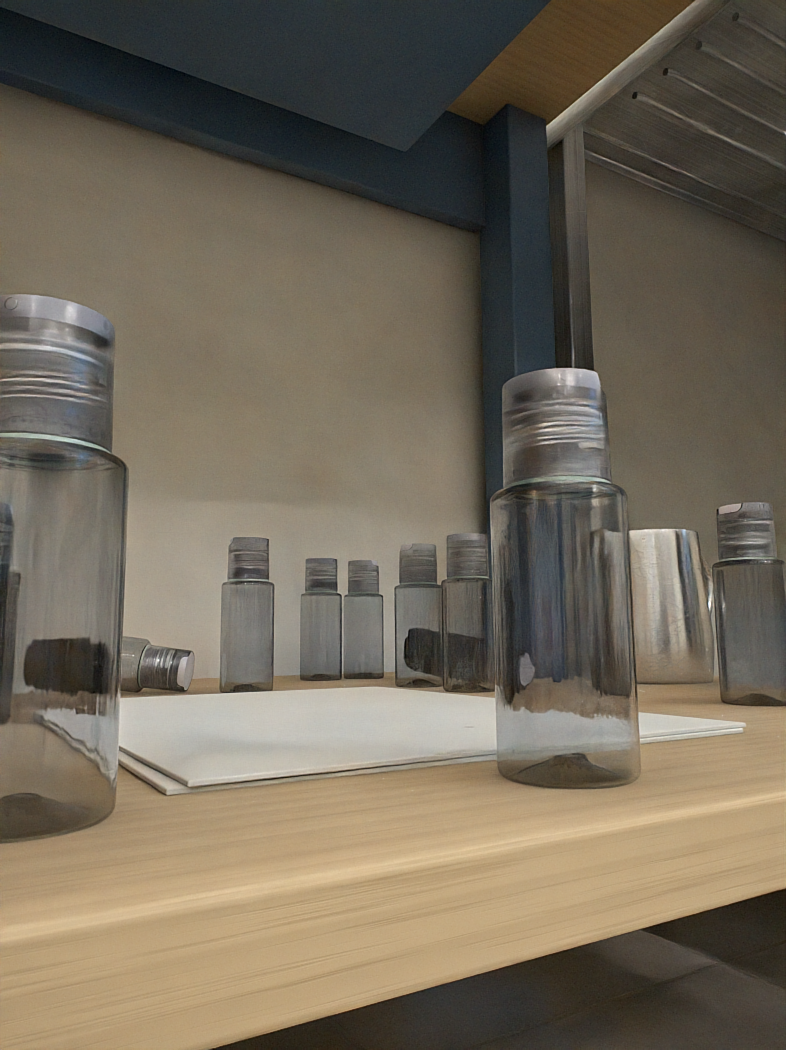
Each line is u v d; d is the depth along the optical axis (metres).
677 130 0.987
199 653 0.707
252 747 0.222
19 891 0.106
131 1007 0.097
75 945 0.095
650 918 0.143
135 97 0.706
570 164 0.951
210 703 0.373
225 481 0.741
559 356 0.931
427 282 0.894
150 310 0.724
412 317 0.877
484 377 0.887
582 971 0.590
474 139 0.912
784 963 0.602
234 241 0.777
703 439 1.112
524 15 0.604
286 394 0.785
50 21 0.606
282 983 0.107
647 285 1.092
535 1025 0.509
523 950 0.128
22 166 0.682
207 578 0.720
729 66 0.877
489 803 0.160
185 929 0.102
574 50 0.807
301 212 0.820
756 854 0.160
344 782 0.184
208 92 0.744
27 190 0.682
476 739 0.235
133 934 0.099
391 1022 0.515
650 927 0.678
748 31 0.826
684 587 0.548
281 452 0.774
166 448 0.716
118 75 0.701
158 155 0.747
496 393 0.866
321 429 0.800
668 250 1.125
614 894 0.140
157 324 0.726
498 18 0.607
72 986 0.094
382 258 0.866
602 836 0.140
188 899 0.103
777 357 1.231
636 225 1.096
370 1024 0.512
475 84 0.855
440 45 0.634
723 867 0.155
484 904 0.126
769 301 1.239
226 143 0.749
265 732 0.257
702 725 0.266
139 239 0.727
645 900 0.143
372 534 0.815
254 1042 0.490
